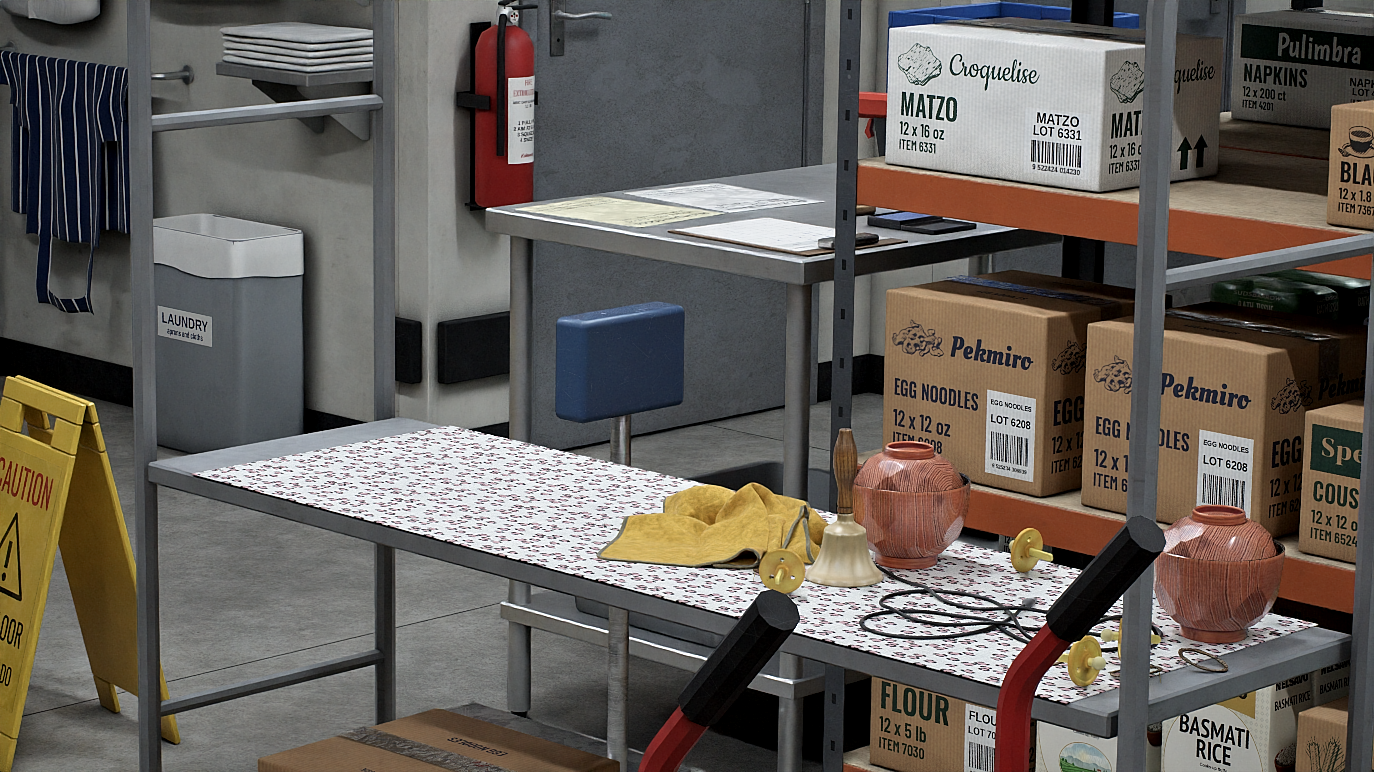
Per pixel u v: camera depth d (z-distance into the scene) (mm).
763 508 3823
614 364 5221
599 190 8207
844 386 5401
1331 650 3485
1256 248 4838
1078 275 5814
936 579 3705
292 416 8146
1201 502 4987
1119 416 5071
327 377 8150
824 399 8881
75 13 8504
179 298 8123
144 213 4157
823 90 8692
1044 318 5137
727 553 3772
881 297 8934
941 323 5281
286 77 7727
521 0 7924
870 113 6389
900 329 5341
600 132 8181
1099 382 5089
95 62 8611
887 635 3476
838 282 5381
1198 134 5190
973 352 5242
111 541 5872
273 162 8184
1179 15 9223
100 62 8596
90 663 6144
